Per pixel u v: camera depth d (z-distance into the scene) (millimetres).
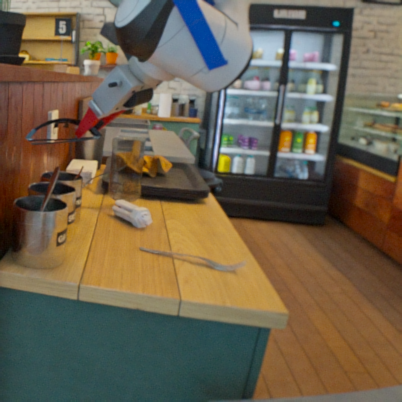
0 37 786
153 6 439
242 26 474
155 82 637
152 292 626
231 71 474
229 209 3671
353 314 2044
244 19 480
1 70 642
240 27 471
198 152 4281
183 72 491
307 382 1554
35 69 862
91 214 996
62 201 748
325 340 1833
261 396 1498
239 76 481
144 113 4296
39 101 946
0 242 735
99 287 642
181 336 627
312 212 3451
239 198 3628
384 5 3484
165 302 613
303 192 3448
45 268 701
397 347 1714
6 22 774
